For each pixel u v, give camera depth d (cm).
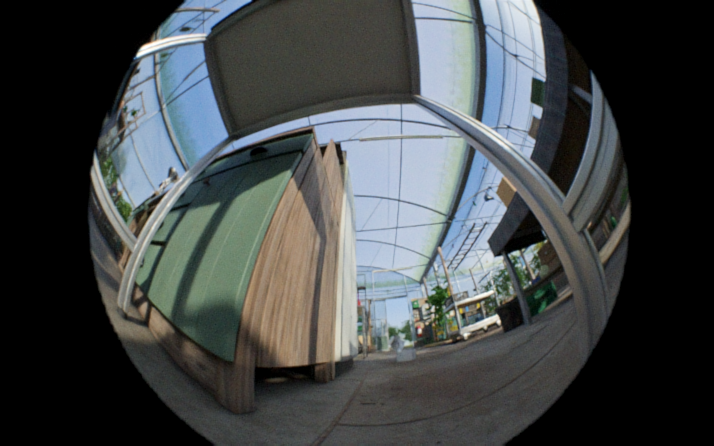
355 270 160.7
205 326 14.7
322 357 44.7
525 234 100.6
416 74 44.8
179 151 206.7
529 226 99.4
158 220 22.3
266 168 47.0
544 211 10.8
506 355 27.3
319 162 72.3
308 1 23.4
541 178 11.2
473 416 6.3
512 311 82.0
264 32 30.2
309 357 35.8
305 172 55.8
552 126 34.7
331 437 7.5
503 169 17.5
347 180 159.9
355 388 37.1
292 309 34.6
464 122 24.9
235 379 11.1
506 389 8.6
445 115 32.8
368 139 221.1
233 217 32.2
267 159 52.3
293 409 15.3
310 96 52.9
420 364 76.3
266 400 15.8
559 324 16.5
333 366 52.8
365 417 15.0
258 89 47.5
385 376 55.5
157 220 22.1
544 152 46.1
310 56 41.5
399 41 37.7
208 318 15.8
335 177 108.4
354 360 158.7
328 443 5.9
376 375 59.9
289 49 38.2
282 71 44.2
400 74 47.3
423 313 531.4
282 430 6.8
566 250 7.0
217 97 42.8
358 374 64.7
